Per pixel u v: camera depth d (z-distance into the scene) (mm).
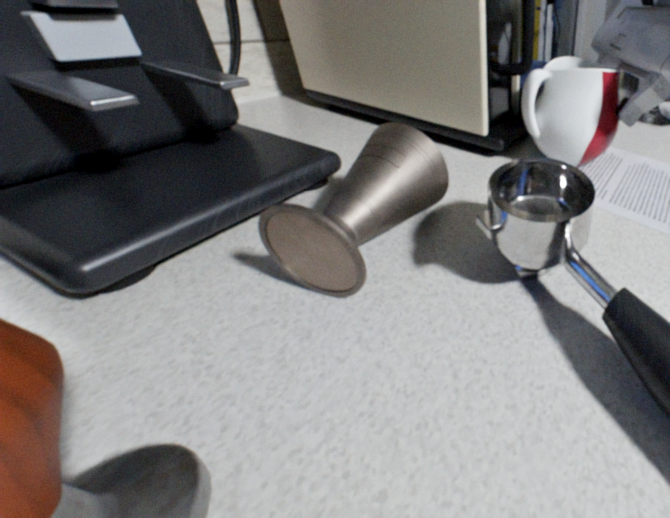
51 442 62
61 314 131
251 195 180
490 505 94
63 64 163
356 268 136
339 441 104
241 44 344
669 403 104
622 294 129
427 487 96
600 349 141
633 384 129
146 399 109
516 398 120
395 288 159
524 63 282
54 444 63
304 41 334
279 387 116
